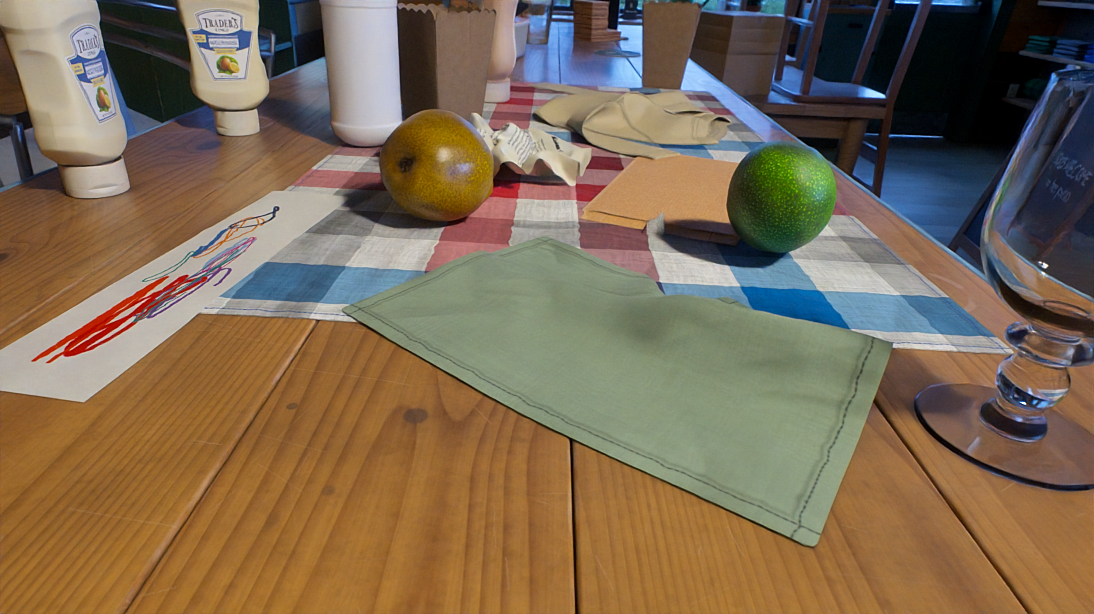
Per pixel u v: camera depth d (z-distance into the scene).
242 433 0.263
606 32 1.601
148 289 0.362
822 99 2.669
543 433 0.269
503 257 0.420
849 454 0.262
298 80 0.958
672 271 0.414
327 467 0.246
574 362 0.315
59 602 0.192
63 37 0.432
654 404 0.288
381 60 0.601
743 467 0.254
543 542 0.218
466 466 0.249
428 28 0.656
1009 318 0.378
